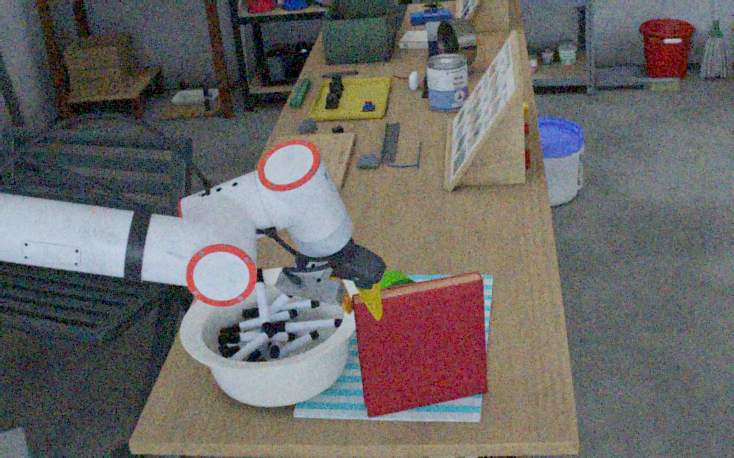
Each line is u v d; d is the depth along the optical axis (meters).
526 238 1.941
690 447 2.557
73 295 2.789
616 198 3.876
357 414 1.502
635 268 3.397
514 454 1.419
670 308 3.155
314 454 1.460
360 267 1.283
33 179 3.061
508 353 1.609
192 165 1.184
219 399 1.575
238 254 1.075
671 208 3.757
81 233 1.060
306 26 5.341
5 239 1.047
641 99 4.781
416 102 2.656
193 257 1.071
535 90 5.013
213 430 1.505
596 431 2.666
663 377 2.841
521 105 2.072
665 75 4.952
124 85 5.114
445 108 2.565
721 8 5.014
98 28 5.473
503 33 3.135
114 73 5.079
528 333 1.653
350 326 1.507
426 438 1.442
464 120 2.355
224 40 5.431
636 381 2.840
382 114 2.572
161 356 2.820
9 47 4.837
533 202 2.074
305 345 1.663
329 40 2.972
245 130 4.905
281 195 1.160
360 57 2.987
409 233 2.007
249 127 4.936
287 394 1.498
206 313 1.609
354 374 1.595
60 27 5.455
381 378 1.460
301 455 1.464
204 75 5.545
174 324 2.856
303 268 1.226
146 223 1.080
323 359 1.500
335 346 1.465
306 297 1.267
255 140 4.775
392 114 2.595
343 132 2.517
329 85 2.720
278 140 2.471
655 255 3.460
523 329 1.665
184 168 2.831
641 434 2.631
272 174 1.171
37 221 1.053
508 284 1.798
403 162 2.318
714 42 4.893
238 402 1.564
